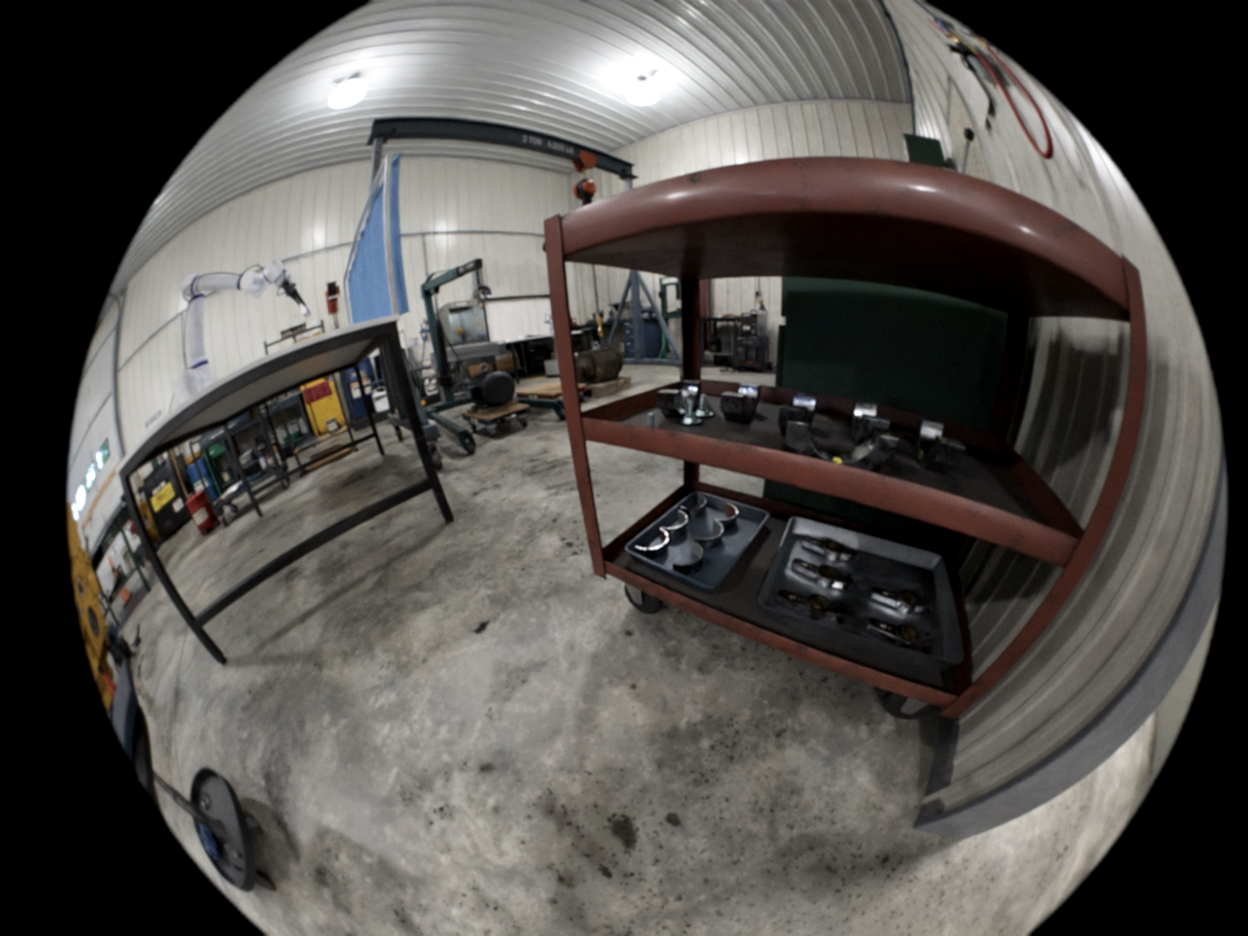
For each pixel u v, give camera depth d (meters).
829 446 0.488
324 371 1.566
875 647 0.464
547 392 2.792
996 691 0.303
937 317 0.495
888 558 0.690
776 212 0.236
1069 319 0.190
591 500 0.628
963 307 0.439
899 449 0.475
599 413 0.620
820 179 0.190
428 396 4.234
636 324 3.670
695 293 0.742
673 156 3.826
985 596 0.492
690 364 0.854
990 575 0.498
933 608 0.531
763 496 1.043
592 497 0.624
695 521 0.893
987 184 0.085
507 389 2.235
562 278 0.419
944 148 0.481
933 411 0.600
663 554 0.772
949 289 0.353
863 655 0.481
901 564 0.664
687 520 0.846
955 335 0.484
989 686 0.279
